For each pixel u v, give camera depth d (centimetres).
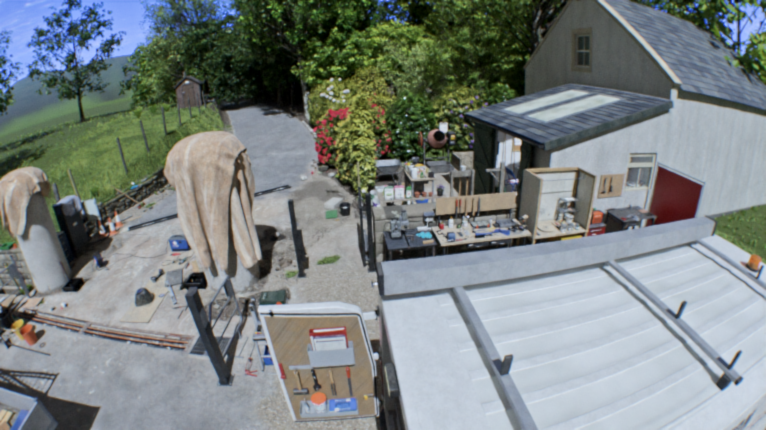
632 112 520.7
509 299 200.3
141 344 423.1
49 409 277.8
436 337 175.3
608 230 615.7
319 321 227.2
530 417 113.1
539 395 131.4
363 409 269.0
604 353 146.6
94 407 302.8
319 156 1195.9
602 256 207.1
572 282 208.3
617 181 572.8
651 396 115.2
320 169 1192.7
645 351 140.6
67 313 468.6
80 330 432.8
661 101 525.7
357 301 527.3
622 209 576.6
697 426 92.8
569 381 135.2
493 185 824.9
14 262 458.1
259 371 394.2
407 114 1286.9
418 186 922.5
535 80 1054.7
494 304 197.3
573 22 787.6
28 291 509.2
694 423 94.5
